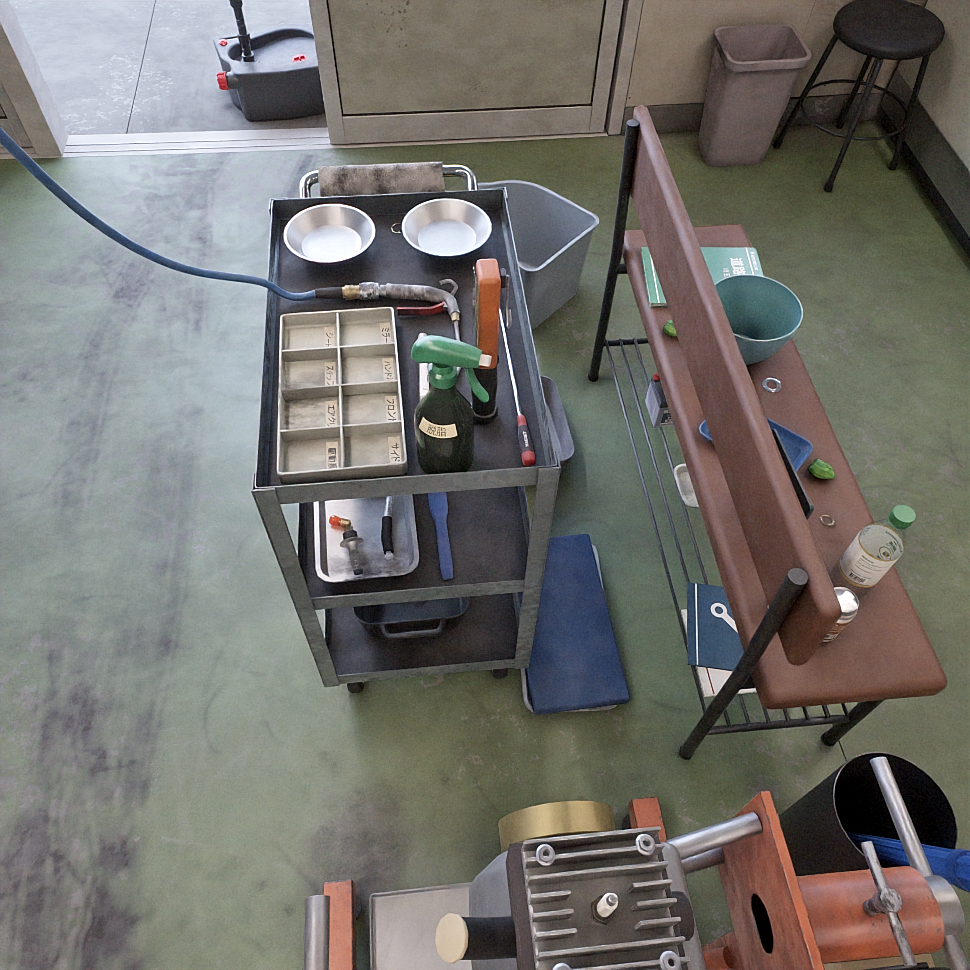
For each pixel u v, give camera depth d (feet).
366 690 5.670
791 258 8.333
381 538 4.573
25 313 7.697
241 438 6.907
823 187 9.003
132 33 10.563
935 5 8.507
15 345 7.464
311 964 2.344
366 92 8.873
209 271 3.863
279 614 5.987
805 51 8.321
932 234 8.567
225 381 7.268
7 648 5.812
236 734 5.485
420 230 4.523
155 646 5.833
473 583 4.477
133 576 6.147
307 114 9.584
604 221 8.630
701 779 5.369
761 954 2.478
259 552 6.281
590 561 6.065
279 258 4.443
